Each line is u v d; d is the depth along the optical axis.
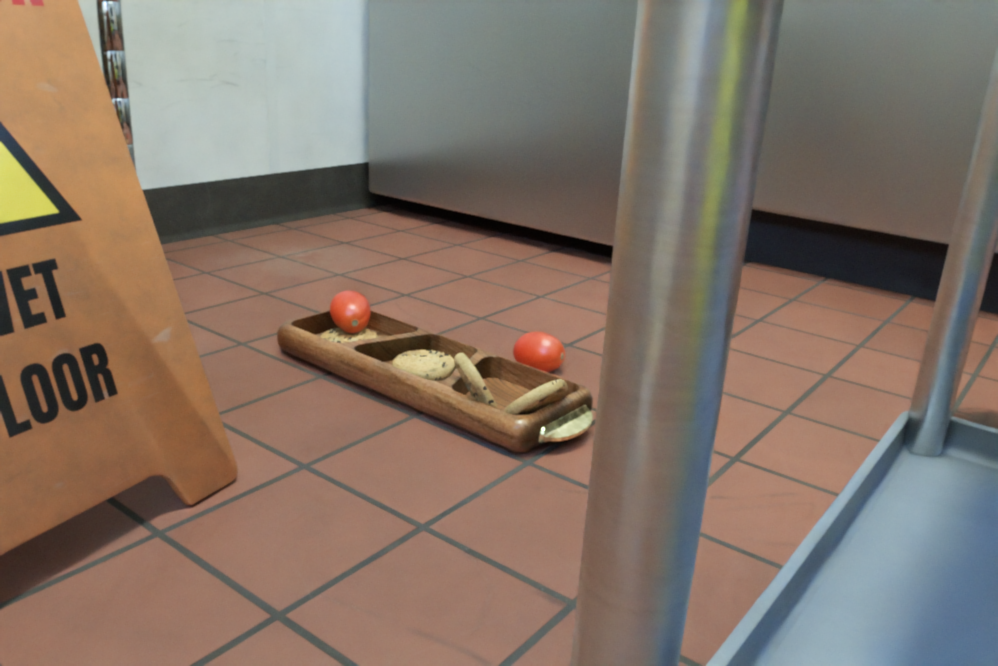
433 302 1.260
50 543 0.645
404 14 1.639
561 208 1.527
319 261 1.438
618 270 0.158
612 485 0.169
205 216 1.552
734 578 0.652
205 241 1.522
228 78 1.520
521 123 1.534
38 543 0.644
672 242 0.148
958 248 0.495
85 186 0.630
